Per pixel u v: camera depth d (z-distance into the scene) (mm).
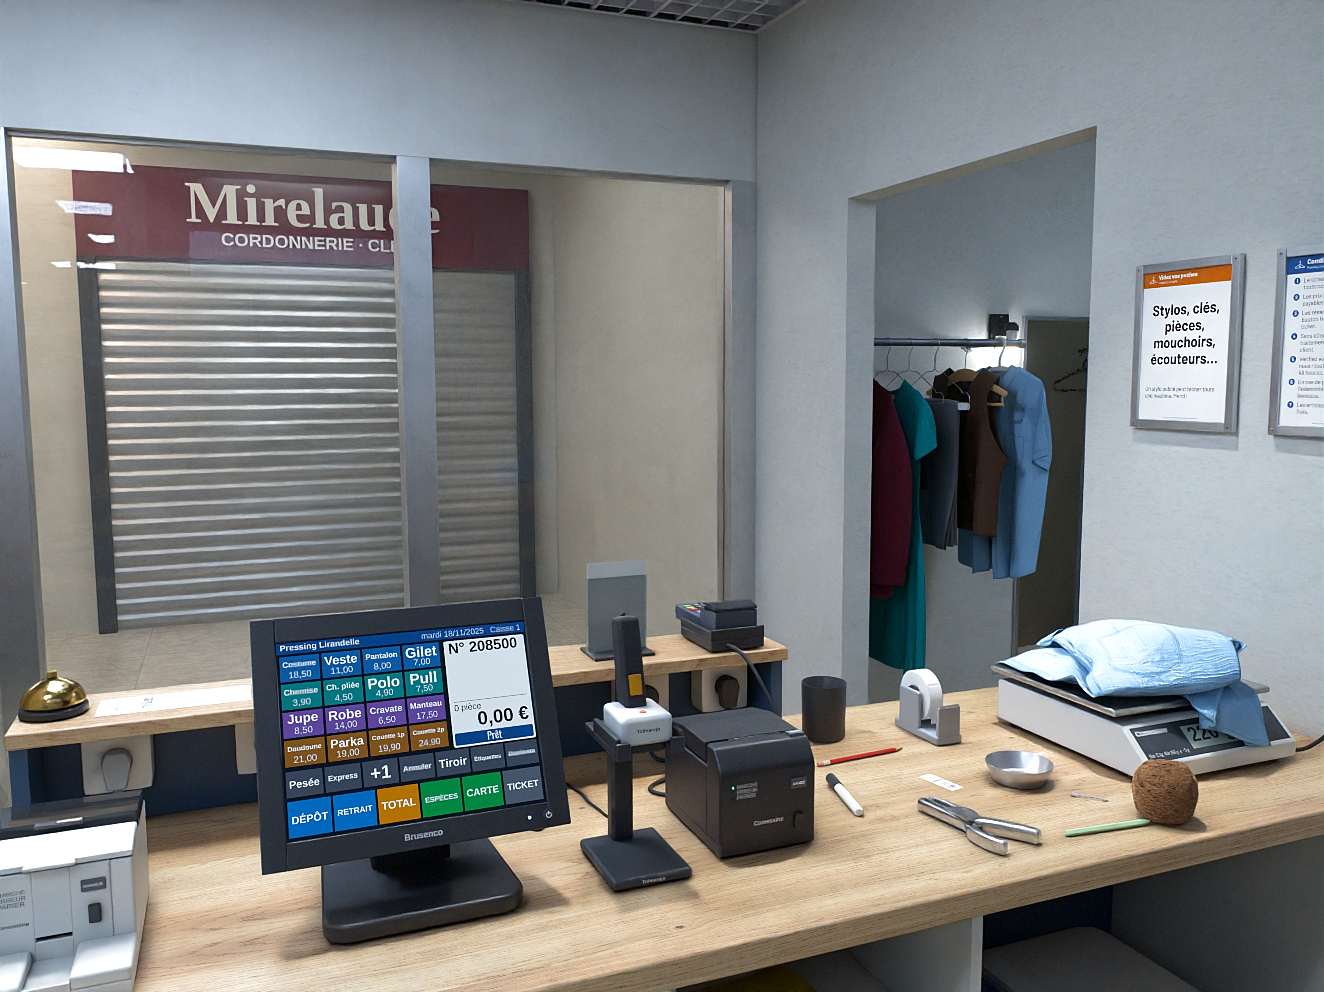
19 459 2976
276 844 1193
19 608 3010
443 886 1289
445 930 1237
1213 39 2013
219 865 1404
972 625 4292
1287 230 1889
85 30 2939
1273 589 1945
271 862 1186
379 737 1271
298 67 3152
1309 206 1849
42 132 2957
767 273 3706
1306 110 1847
